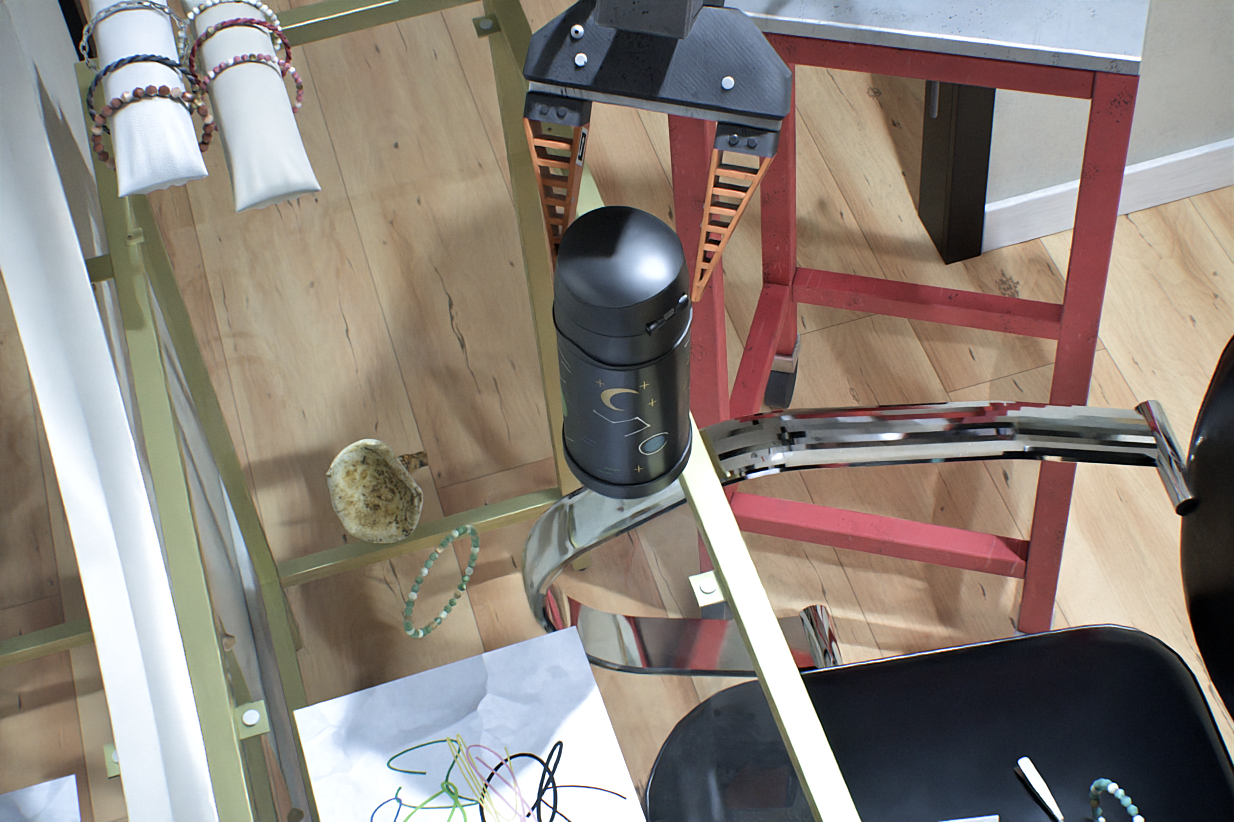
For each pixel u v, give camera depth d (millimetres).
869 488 2241
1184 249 2429
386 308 2461
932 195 2415
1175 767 1497
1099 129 1493
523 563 1498
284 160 1315
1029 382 2318
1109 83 1458
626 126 2631
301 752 1928
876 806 1488
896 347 2365
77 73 1546
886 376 2339
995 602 2136
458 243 2521
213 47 1385
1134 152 2408
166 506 1279
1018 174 2378
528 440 2317
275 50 1449
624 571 2195
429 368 2396
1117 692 1535
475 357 2402
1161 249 2431
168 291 1727
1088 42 1450
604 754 1146
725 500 1251
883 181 2535
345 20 1573
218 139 2671
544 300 1868
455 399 2363
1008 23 1468
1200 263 2413
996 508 2212
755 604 1202
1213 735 1522
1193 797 1483
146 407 1332
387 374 2395
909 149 2568
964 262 2441
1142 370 2317
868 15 1485
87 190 1631
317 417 2361
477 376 2383
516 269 2486
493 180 2586
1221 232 2441
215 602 1767
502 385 2372
